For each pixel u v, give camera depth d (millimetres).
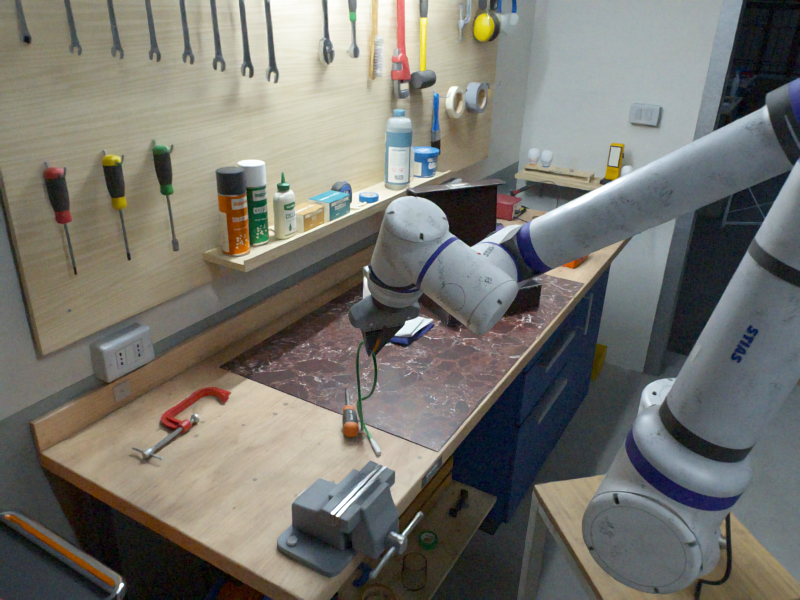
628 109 3026
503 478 2225
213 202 1554
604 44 2981
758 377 752
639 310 3332
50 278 1238
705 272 4749
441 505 2222
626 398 3215
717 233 5562
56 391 1347
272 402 1515
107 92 1248
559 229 993
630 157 3095
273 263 1856
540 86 3193
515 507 2346
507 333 1854
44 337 1257
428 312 1961
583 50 3036
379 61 2011
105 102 1249
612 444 2879
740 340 750
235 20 1478
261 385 1578
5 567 1005
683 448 832
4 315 1214
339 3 1780
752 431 794
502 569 2233
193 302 1623
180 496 1227
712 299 4321
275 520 1179
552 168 3181
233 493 1239
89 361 1400
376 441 1395
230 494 1236
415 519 1122
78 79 1192
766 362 741
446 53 2367
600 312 2863
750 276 736
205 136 1484
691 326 3951
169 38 1339
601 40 2982
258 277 1814
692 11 2762
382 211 2311
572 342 2511
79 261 1283
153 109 1346
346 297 2038
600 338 3495
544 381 2267
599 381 3350
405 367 1669
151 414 1458
